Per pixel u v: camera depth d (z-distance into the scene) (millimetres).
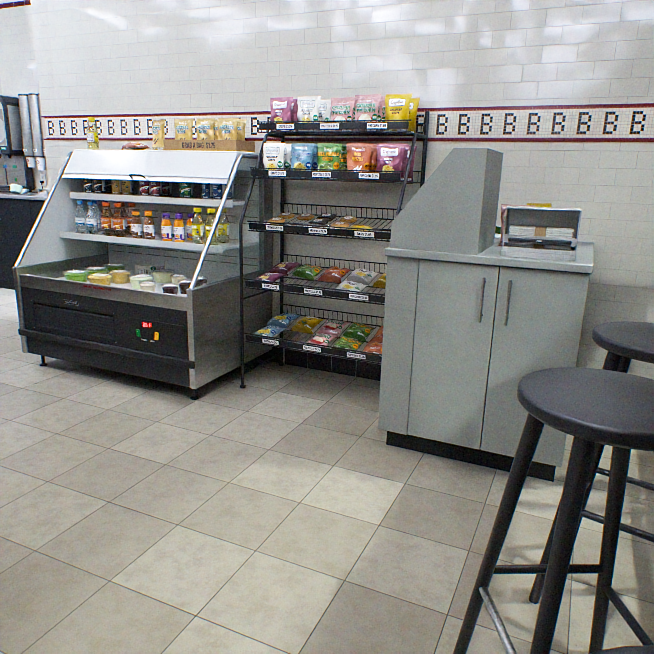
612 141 2555
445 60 2773
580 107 2578
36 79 5411
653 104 2461
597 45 2501
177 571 1692
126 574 1673
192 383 2859
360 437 2591
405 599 1606
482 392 2220
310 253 3313
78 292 3064
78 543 1805
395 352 2335
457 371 2243
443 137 2855
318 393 3097
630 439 886
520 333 2109
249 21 3146
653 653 468
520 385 1073
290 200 3289
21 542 1802
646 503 2122
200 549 1793
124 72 3565
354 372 3363
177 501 2049
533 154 2705
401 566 1741
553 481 2254
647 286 2632
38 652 1396
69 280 3084
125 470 2250
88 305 3055
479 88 2738
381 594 1622
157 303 2852
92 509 1987
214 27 3241
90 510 1981
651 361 1323
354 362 3348
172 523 1921
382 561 1761
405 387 2352
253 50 3175
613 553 1263
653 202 2547
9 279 5355
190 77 3379
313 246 3295
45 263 3378
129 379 3224
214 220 2854
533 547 1849
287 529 1906
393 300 2287
